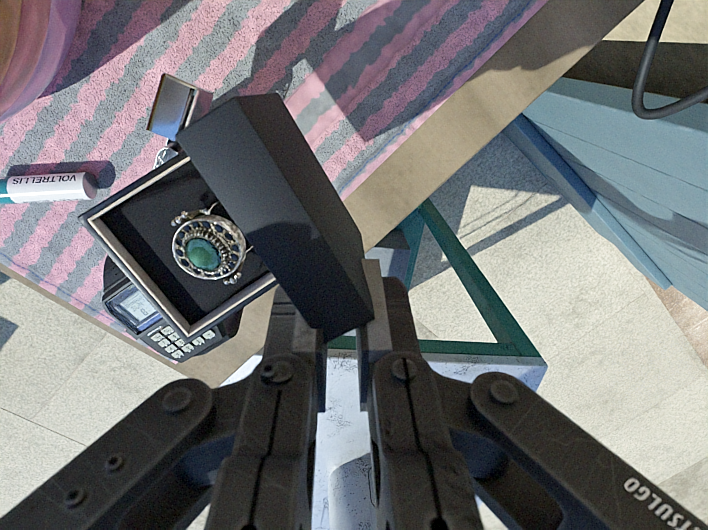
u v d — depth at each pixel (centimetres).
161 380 139.5
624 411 172.3
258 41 19.8
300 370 8.2
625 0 20.6
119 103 20.5
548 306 140.0
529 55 21.5
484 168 113.8
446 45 20.7
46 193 20.9
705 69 42.7
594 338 149.6
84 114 20.6
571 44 21.4
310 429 8.6
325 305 9.1
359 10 19.6
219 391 8.4
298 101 21.3
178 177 13.6
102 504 6.1
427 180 24.3
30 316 122.6
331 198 12.2
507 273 131.7
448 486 5.9
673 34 42.8
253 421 7.3
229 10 19.1
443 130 23.0
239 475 6.0
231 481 5.9
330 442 50.5
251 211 8.2
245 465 6.1
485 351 48.7
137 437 7.0
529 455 6.8
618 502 6.2
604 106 42.6
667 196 49.6
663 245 71.6
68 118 20.6
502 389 7.7
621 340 151.5
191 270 13.8
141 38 19.3
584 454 6.8
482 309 59.7
